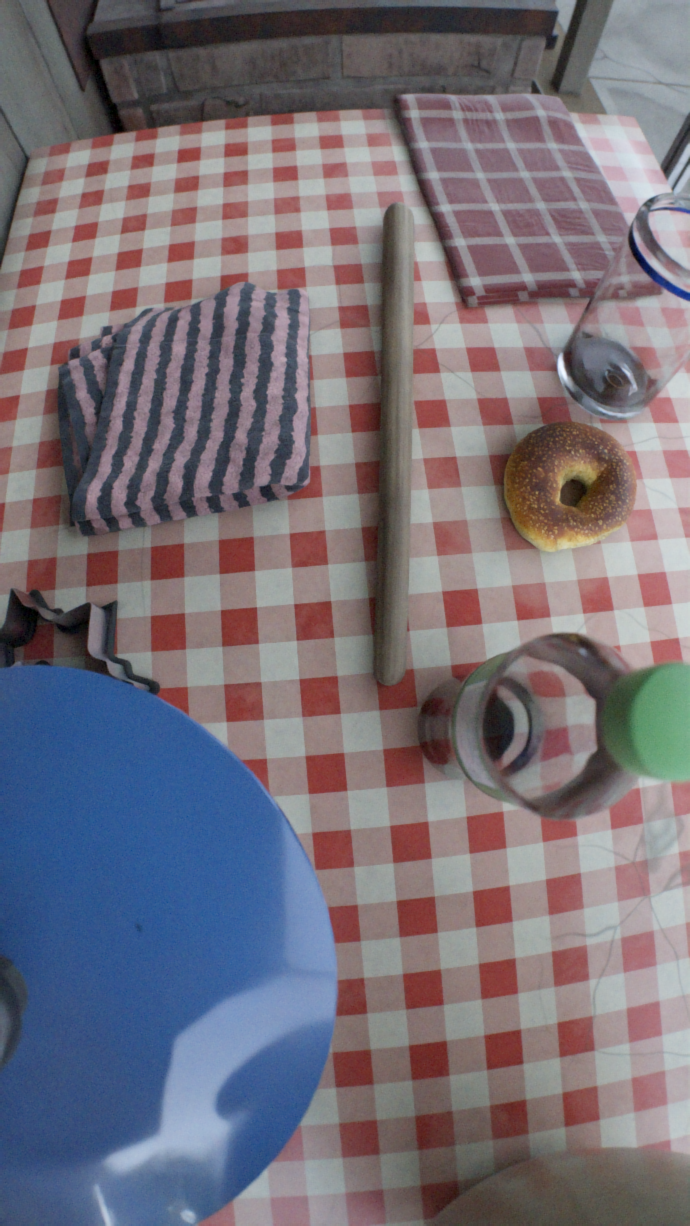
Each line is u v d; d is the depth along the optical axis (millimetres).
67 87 595
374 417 409
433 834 338
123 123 744
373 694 360
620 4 1774
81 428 381
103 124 722
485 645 368
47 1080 152
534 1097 294
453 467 399
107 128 739
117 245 457
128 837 179
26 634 362
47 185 483
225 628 370
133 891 172
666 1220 148
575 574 380
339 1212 275
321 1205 277
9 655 359
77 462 379
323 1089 297
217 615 373
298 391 381
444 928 323
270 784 346
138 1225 154
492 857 334
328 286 441
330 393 414
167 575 379
